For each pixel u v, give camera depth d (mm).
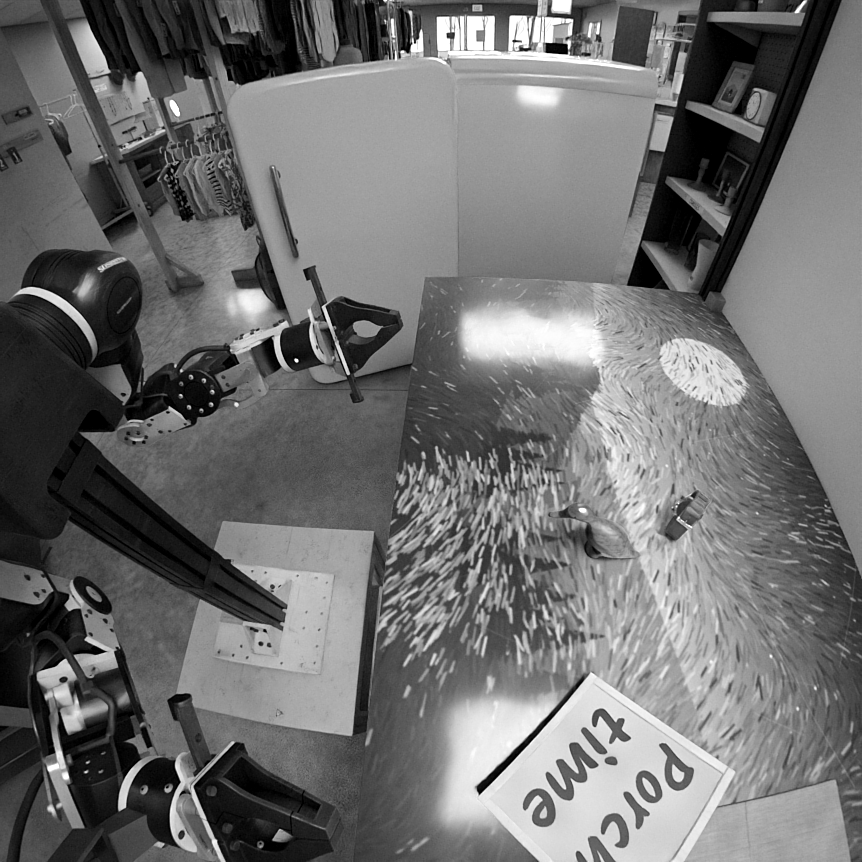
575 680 432
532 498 595
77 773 184
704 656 429
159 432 488
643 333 828
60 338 264
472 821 340
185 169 1816
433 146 1148
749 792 317
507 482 614
